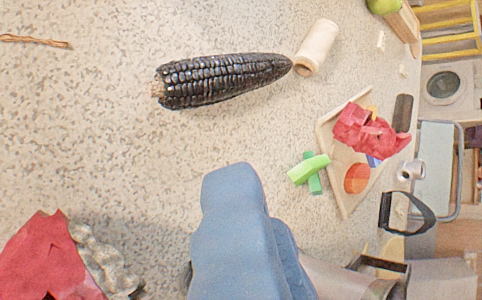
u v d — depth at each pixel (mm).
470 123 2070
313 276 196
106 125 136
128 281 68
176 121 191
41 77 101
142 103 168
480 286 1512
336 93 419
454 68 2541
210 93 193
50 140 96
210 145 214
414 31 712
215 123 225
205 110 220
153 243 132
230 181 73
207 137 214
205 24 240
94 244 73
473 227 1924
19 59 89
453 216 814
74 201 95
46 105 100
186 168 185
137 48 174
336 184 343
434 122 1103
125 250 110
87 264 61
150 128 168
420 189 894
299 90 345
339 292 174
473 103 2271
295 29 362
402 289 195
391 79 625
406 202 579
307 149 331
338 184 348
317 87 380
